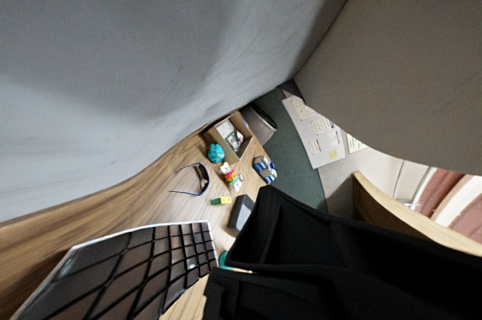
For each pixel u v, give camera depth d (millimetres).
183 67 60
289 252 58
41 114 54
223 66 85
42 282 182
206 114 274
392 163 1497
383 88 149
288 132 1645
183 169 424
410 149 146
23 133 59
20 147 65
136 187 262
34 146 66
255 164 906
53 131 61
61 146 70
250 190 778
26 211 143
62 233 195
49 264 188
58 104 52
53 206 159
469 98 112
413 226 1015
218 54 68
